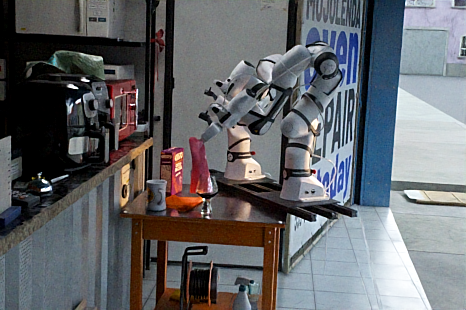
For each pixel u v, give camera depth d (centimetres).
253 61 458.0
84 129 261.0
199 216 303.9
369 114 670.6
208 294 330.9
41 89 255.8
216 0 454.3
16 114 257.8
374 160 676.0
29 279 207.8
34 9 419.0
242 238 306.8
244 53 457.8
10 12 450.9
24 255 202.6
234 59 458.8
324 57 301.6
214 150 468.5
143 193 344.3
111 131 293.9
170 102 465.8
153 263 482.9
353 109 649.0
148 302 412.0
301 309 410.6
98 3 415.8
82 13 413.4
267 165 467.2
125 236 338.0
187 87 463.8
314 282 457.7
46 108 254.8
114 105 321.3
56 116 254.6
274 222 298.8
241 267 481.7
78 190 237.5
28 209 206.8
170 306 348.0
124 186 320.2
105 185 294.5
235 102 308.4
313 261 501.6
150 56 466.6
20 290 201.2
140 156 357.1
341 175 622.8
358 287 452.0
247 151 370.0
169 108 466.7
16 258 198.4
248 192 343.0
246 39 456.4
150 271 466.2
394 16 655.2
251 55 457.6
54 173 261.2
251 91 310.8
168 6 456.9
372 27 658.9
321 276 470.1
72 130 256.6
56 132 255.1
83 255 262.9
